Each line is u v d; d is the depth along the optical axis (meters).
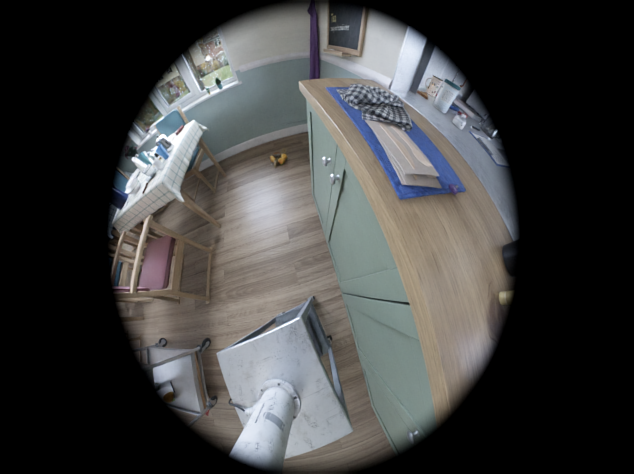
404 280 0.169
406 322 0.209
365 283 0.401
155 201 0.575
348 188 0.380
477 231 0.160
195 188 1.471
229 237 1.176
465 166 0.229
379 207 0.198
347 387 0.725
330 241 0.890
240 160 1.589
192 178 1.563
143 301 0.894
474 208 0.179
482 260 0.140
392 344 0.286
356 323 0.655
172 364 0.566
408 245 0.157
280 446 0.107
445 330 0.114
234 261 1.091
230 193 1.378
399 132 0.224
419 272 0.143
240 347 0.270
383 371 0.364
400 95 0.387
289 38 0.729
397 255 0.177
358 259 0.441
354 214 0.387
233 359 0.258
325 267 1.058
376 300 0.341
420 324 0.140
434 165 0.212
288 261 1.083
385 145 0.201
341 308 0.942
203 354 0.790
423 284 0.138
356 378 0.747
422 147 0.234
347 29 0.410
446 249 0.152
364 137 0.240
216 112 1.088
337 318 0.917
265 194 1.339
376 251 0.304
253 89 1.058
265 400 0.187
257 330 0.490
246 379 0.241
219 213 1.285
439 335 0.113
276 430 0.128
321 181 0.710
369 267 0.364
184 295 0.708
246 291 0.999
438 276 0.139
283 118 1.488
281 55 0.847
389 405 0.313
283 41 0.740
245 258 1.099
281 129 1.617
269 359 0.263
